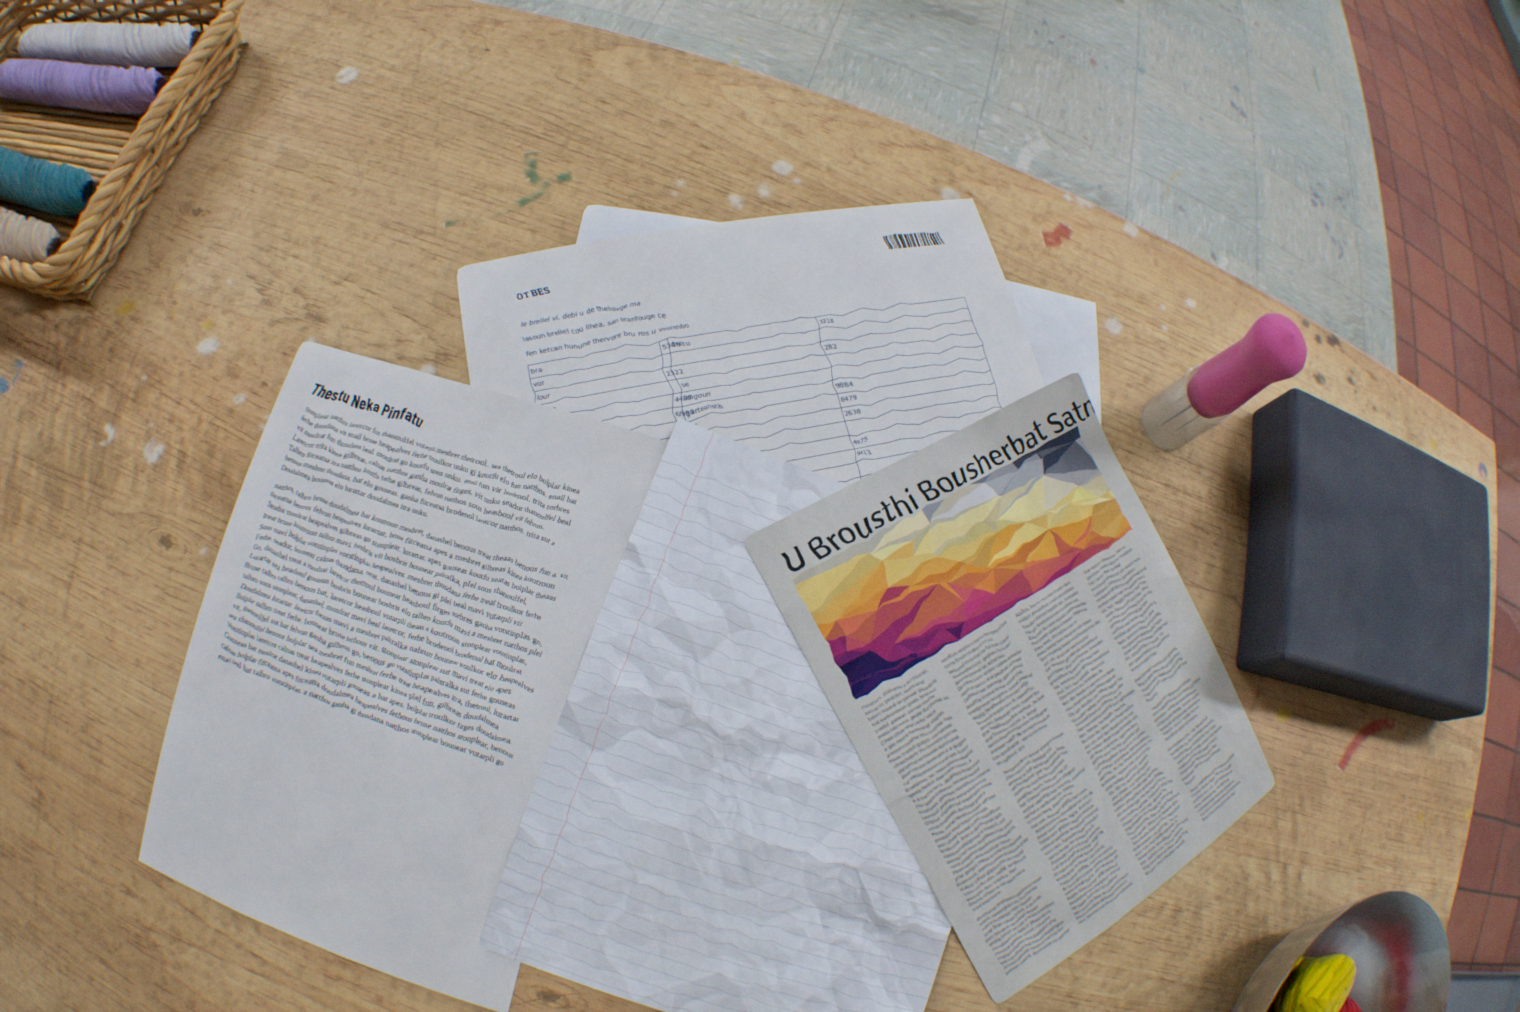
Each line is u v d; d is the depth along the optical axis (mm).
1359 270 1589
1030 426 494
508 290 475
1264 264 1533
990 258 523
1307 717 478
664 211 501
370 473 439
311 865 385
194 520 419
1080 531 481
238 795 387
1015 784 442
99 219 399
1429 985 382
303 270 463
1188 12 1727
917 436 485
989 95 1528
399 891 389
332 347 454
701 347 481
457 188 489
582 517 448
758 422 474
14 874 347
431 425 451
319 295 461
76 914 351
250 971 364
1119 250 542
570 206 494
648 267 489
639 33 1458
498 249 482
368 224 476
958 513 474
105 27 449
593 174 502
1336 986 382
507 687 421
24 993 327
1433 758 485
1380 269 1606
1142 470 502
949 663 453
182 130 460
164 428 429
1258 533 486
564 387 465
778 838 420
